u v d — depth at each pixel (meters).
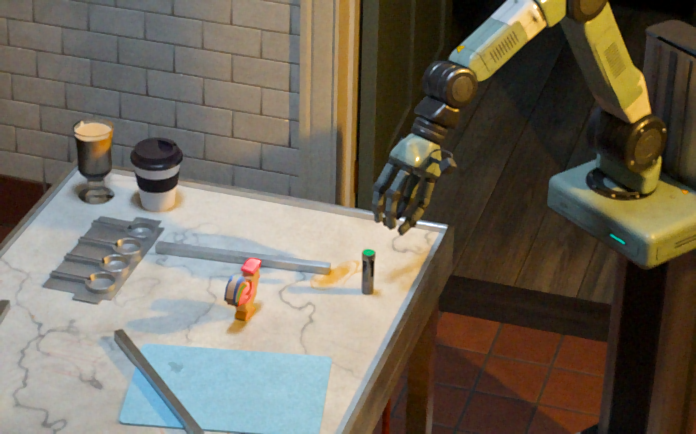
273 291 3.325
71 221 3.511
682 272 3.807
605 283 5.009
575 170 3.746
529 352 4.733
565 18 3.418
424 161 3.260
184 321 3.240
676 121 3.690
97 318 3.242
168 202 3.544
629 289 3.949
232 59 4.719
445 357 4.707
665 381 3.947
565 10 3.339
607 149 3.627
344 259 3.418
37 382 3.081
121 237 3.459
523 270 5.056
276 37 4.650
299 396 3.058
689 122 3.660
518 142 5.658
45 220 3.512
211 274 3.367
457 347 4.746
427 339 3.570
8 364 3.122
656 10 6.479
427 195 3.298
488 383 4.617
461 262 5.083
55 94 4.934
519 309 4.888
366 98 4.836
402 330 3.218
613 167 3.702
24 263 3.385
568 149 5.628
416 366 3.608
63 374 3.102
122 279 3.340
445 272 3.494
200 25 4.699
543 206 5.343
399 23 5.028
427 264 3.410
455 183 5.443
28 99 4.968
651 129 3.601
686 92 3.637
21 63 4.919
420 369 3.609
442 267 3.458
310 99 4.692
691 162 3.694
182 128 4.865
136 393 3.056
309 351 3.172
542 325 4.831
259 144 4.817
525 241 5.181
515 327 4.826
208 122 4.832
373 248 3.452
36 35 4.862
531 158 5.577
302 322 3.245
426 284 3.346
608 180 3.715
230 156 4.862
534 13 3.296
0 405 3.026
